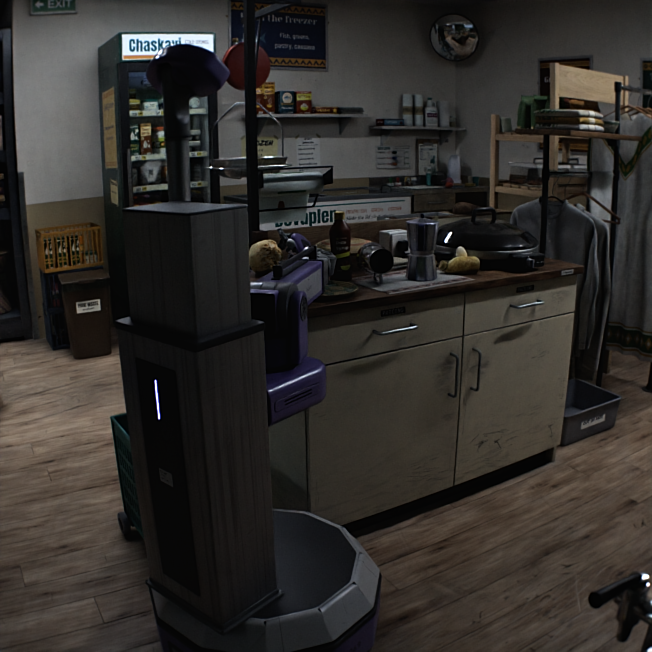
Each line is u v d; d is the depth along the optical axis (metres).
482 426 2.339
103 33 4.130
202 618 1.431
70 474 2.605
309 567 1.637
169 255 1.234
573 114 2.445
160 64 1.397
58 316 4.150
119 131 3.797
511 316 2.279
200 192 4.215
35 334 4.415
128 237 1.311
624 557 1.983
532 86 4.920
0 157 4.052
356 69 5.167
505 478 2.547
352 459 2.070
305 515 1.877
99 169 4.372
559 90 2.930
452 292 2.091
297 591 1.543
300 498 2.086
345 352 1.958
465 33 5.111
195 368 1.224
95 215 4.439
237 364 1.302
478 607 1.816
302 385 1.473
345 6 4.973
